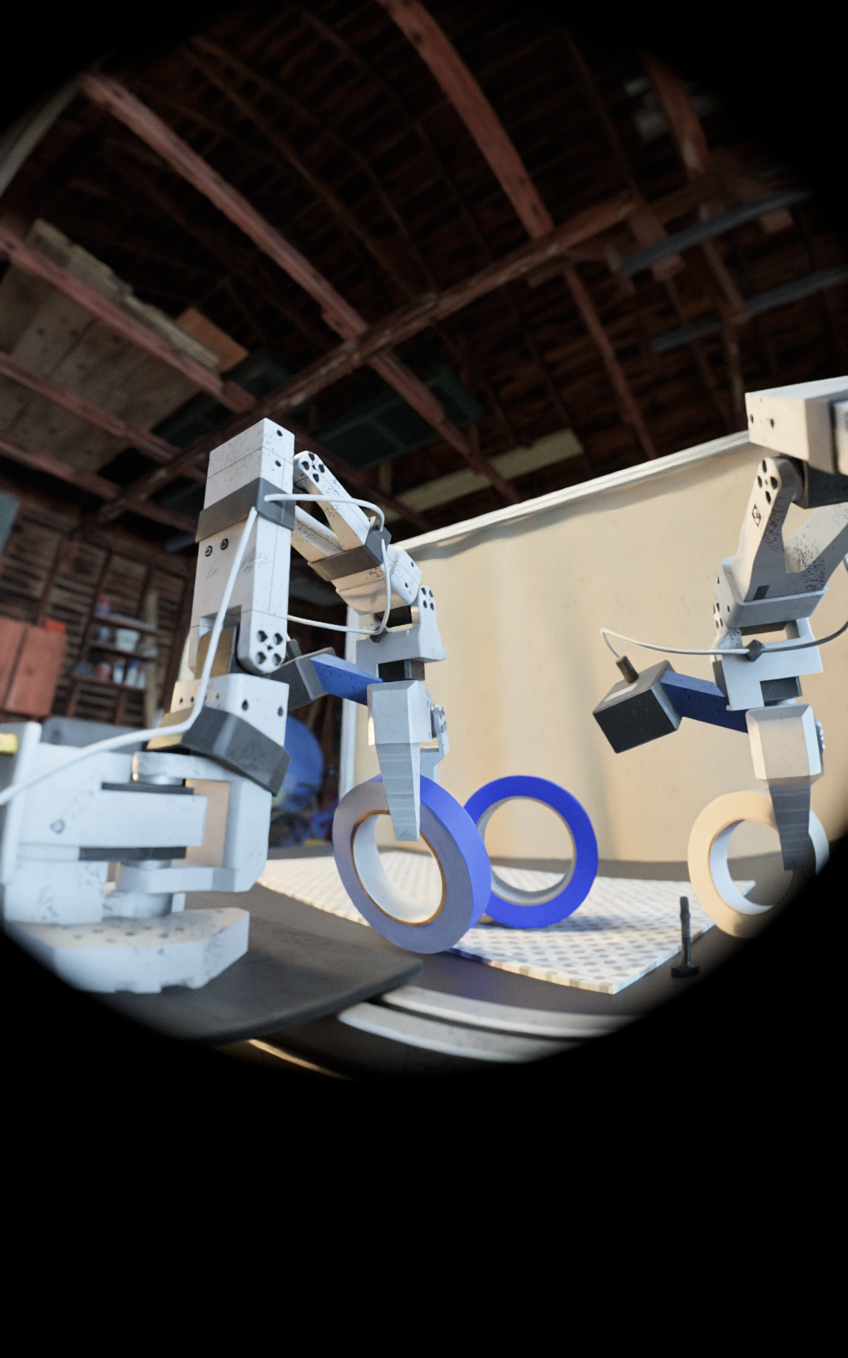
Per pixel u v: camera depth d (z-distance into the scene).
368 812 0.331
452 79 1.259
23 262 1.763
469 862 0.282
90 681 3.561
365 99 2.738
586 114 2.653
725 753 0.602
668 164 2.662
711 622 0.681
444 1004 0.140
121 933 0.136
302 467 0.288
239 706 0.203
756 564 0.229
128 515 4.339
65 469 3.165
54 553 3.795
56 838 0.141
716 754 0.608
